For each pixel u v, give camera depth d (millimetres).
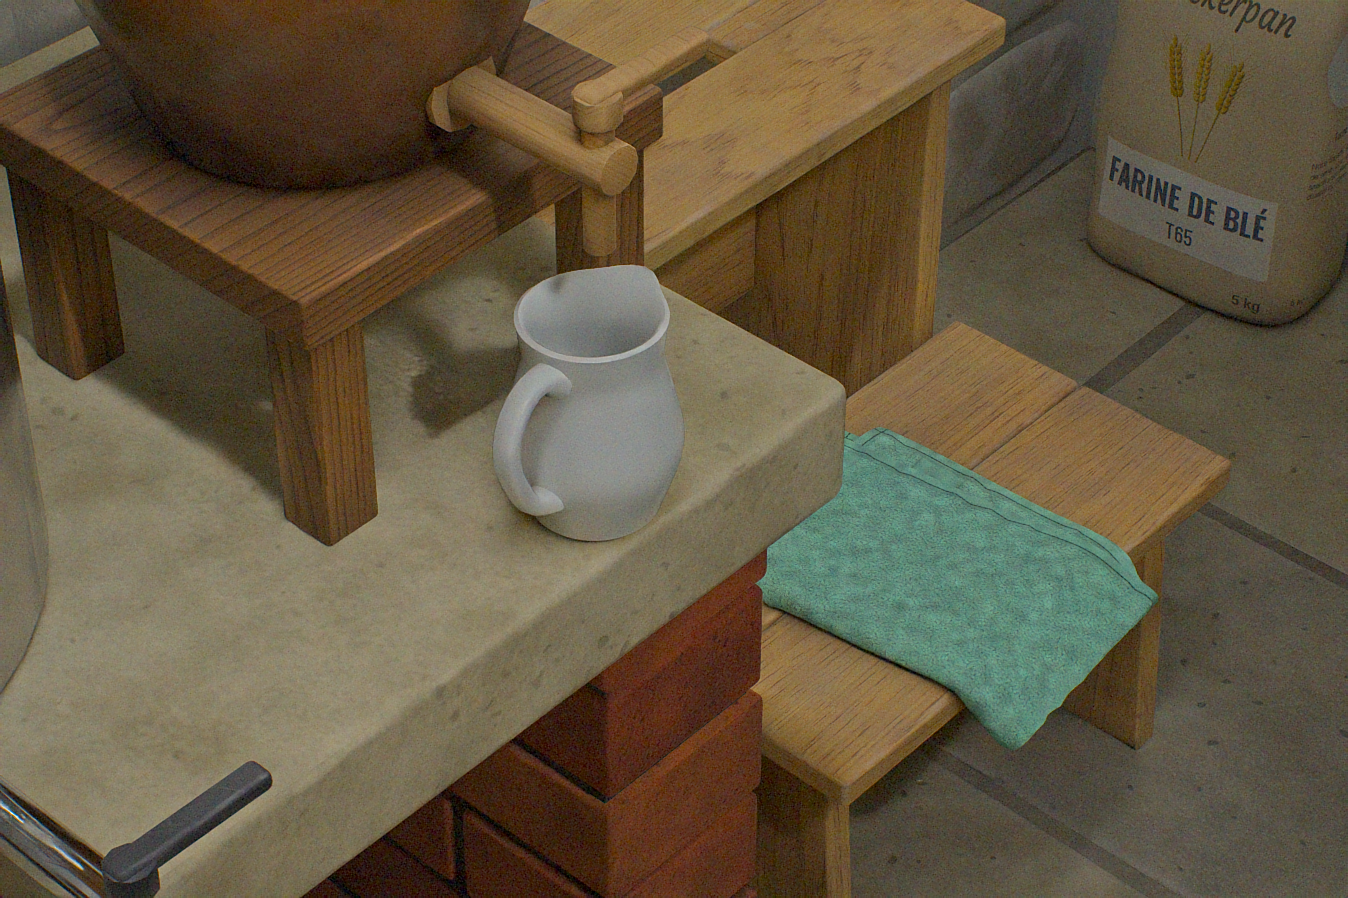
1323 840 1806
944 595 1619
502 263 1333
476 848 1459
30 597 1124
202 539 1186
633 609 1210
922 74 1646
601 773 1346
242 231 1127
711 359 1278
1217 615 1963
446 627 1146
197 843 1060
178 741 1098
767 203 1854
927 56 1657
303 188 1150
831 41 1669
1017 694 1577
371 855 1548
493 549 1182
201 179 1154
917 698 1580
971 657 1579
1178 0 2107
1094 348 2189
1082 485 1717
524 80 1211
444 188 1150
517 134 1104
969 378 1795
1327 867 1789
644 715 1342
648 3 1701
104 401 1255
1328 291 2233
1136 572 1666
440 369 1272
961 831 1811
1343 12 2047
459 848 1483
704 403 1255
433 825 1481
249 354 1280
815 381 1266
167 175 1156
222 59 1079
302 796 1089
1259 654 1934
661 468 1163
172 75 1100
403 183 1153
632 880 1398
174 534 1188
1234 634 1949
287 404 1149
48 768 1087
